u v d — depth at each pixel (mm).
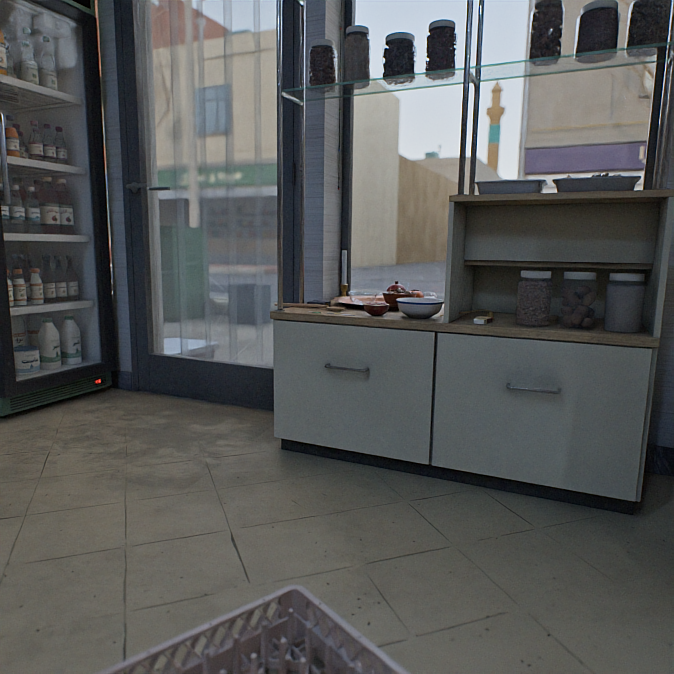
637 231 1586
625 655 1036
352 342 1816
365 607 1165
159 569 1292
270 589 1222
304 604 1047
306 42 2187
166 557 1342
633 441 1504
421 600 1190
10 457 1956
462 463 1718
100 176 2642
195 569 1294
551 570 1308
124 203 2705
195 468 1879
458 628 1104
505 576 1281
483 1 1659
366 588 1230
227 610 1150
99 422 2352
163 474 1827
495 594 1214
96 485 1737
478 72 1692
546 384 1578
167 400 2698
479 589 1231
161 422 2362
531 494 1699
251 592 1210
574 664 1012
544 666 1006
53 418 2398
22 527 1475
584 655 1035
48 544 1393
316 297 2336
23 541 1406
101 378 2791
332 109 2260
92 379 2741
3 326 2261
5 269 2248
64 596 1189
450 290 1663
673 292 1786
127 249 2740
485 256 1775
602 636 1086
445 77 1671
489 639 1074
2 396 2305
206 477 1808
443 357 1694
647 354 1459
